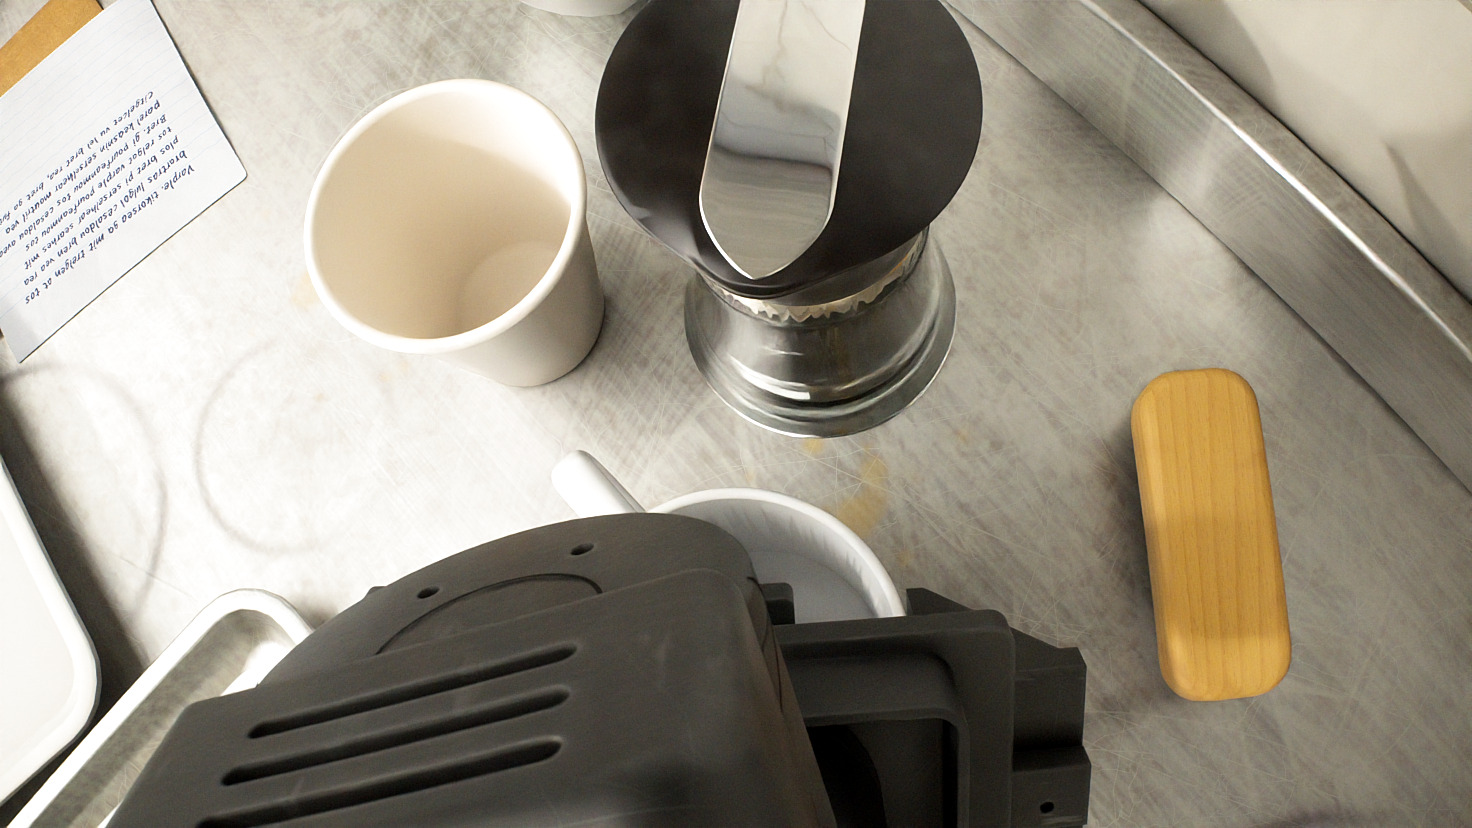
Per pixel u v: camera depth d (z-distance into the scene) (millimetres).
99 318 417
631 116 248
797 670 203
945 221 383
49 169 433
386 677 98
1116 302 370
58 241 423
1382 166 292
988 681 206
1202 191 355
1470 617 330
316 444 392
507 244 395
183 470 397
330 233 320
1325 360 356
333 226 321
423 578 140
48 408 411
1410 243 305
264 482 392
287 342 403
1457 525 338
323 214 316
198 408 402
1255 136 315
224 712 100
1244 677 305
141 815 85
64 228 424
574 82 413
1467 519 338
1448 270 297
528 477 380
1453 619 331
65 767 356
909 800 215
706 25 252
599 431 381
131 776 368
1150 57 326
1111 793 334
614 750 77
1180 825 329
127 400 407
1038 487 359
